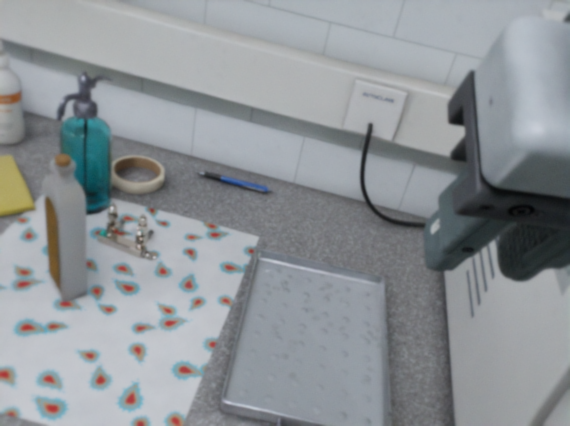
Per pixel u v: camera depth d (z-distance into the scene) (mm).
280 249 936
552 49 181
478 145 199
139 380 694
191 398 687
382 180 1059
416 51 924
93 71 1047
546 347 524
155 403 674
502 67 186
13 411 638
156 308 787
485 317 697
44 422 633
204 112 1050
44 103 1103
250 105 978
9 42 1048
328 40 939
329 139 1034
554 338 513
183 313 789
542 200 195
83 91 819
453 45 909
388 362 763
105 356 712
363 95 921
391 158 1032
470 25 889
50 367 687
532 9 863
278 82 946
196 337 760
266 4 927
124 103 1071
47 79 1074
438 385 774
